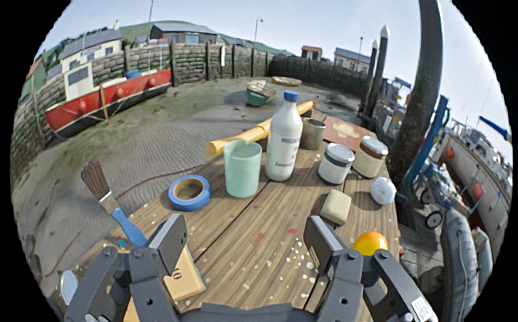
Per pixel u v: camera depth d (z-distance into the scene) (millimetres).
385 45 3518
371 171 457
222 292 198
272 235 300
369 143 444
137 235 193
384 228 312
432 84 867
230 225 311
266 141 542
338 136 730
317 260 77
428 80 890
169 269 62
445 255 458
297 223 328
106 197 132
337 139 696
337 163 395
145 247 54
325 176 438
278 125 344
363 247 217
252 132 470
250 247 275
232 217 327
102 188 125
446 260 415
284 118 338
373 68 6590
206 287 200
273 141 373
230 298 191
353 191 425
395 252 250
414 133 1327
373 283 52
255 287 212
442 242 575
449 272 305
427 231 1062
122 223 162
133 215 282
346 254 60
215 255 252
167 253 64
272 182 431
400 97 4962
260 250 271
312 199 390
